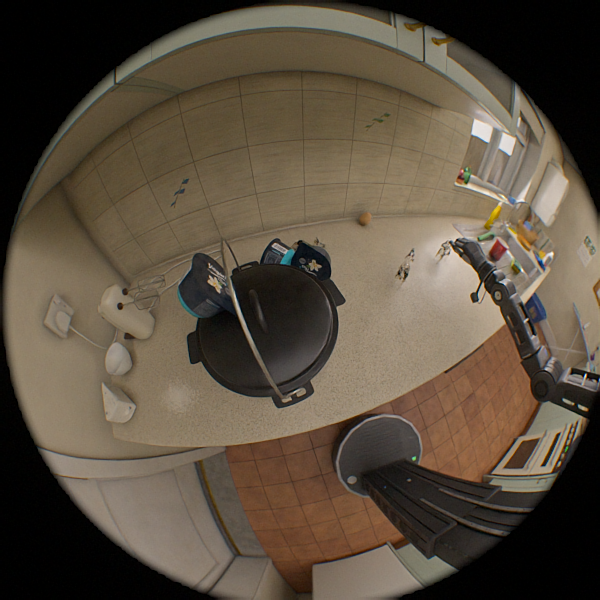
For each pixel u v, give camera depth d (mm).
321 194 538
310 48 77
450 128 320
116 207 302
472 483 216
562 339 748
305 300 301
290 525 613
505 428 755
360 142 398
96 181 193
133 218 364
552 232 732
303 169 450
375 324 416
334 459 769
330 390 341
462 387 1071
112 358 314
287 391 241
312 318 285
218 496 707
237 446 938
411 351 377
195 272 213
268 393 239
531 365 182
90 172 156
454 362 352
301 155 410
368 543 463
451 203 659
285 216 577
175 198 390
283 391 241
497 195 708
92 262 330
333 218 634
